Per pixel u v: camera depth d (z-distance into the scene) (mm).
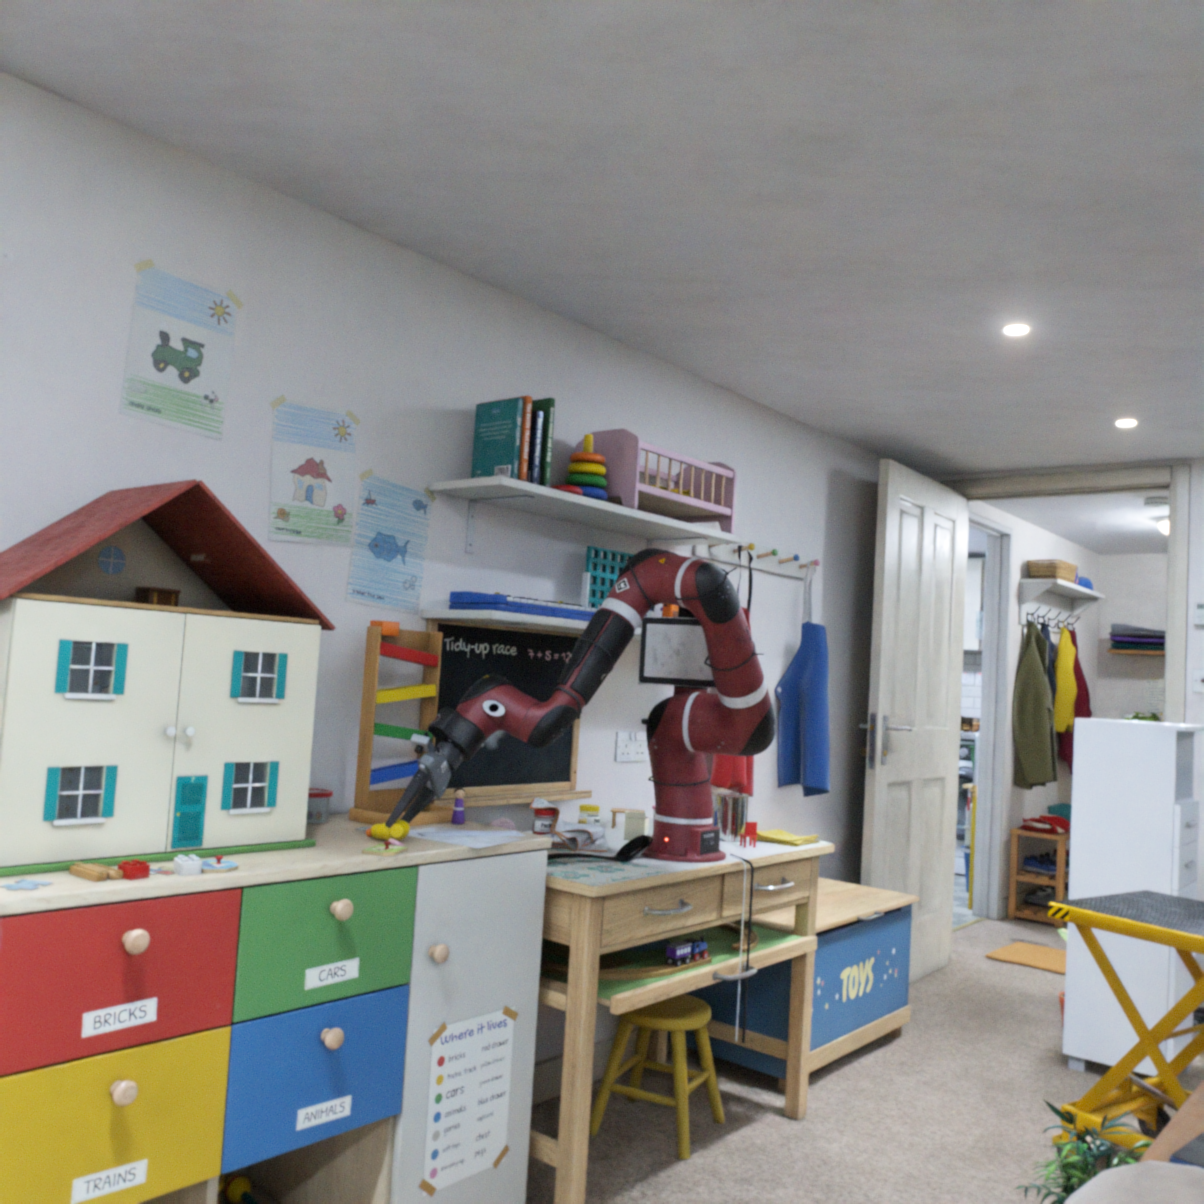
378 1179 1877
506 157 2003
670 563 2176
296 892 1702
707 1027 2997
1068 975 3314
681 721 2395
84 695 1574
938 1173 2518
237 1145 1620
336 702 2326
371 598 2395
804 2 1489
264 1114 1656
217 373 2103
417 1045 1895
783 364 3202
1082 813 3334
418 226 2347
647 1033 2799
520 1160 2097
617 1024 3077
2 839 1490
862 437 4069
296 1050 1702
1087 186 1970
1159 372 3043
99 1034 1458
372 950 1818
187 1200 1635
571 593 2918
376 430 2407
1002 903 5512
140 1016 1502
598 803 3008
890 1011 3436
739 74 1679
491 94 1783
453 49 1657
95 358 1919
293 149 2019
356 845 1926
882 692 3900
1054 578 5626
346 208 2274
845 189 2047
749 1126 2730
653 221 2248
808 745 3698
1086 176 1932
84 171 1900
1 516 1797
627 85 1731
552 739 2102
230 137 1985
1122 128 1761
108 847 1607
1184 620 4003
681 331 2955
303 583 2260
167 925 1535
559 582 2880
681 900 2369
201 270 2077
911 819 4139
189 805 1705
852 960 3228
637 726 3144
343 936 1772
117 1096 1447
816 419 3838
